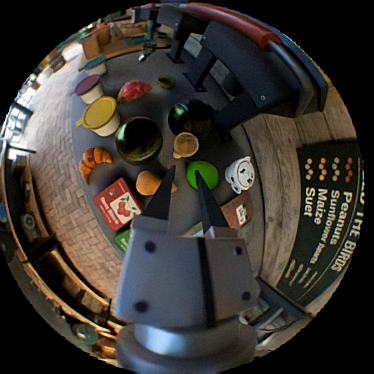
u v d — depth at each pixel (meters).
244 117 0.232
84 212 0.971
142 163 0.246
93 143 0.269
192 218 0.367
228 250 0.052
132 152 0.201
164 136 0.324
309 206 0.178
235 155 0.390
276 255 0.378
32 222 0.446
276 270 0.365
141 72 0.268
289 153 0.224
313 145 0.117
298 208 0.236
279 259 0.350
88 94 0.184
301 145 0.164
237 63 0.052
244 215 0.372
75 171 0.906
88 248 0.992
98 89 0.201
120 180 0.273
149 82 0.286
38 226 0.552
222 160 0.377
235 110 0.245
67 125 0.776
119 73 0.243
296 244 0.237
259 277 0.584
